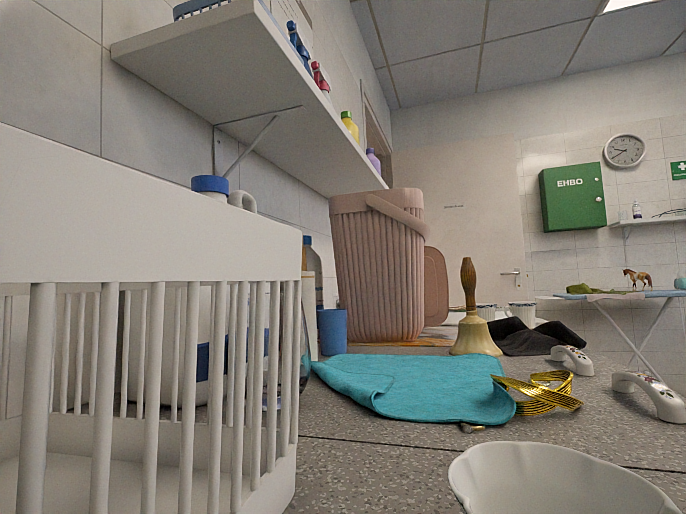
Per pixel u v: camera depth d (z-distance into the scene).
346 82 1.634
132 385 0.381
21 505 0.070
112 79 0.456
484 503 0.123
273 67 0.487
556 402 0.291
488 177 2.618
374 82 2.410
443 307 0.843
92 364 0.267
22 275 0.070
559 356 0.482
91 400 0.264
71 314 0.386
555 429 0.273
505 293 2.531
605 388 0.362
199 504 0.193
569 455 0.127
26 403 0.071
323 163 0.882
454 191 2.688
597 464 0.119
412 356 0.545
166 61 0.463
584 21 2.080
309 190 1.091
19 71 0.355
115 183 0.091
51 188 0.076
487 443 0.135
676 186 2.379
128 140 0.473
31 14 0.370
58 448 0.265
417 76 2.557
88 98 0.423
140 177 0.099
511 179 2.567
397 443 0.262
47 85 0.380
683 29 2.192
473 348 0.532
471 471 0.124
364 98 2.044
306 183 1.047
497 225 2.577
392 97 2.831
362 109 1.933
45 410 0.073
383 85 2.652
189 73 0.491
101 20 0.447
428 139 2.933
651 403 0.316
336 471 0.227
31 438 0.071
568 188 2.447
